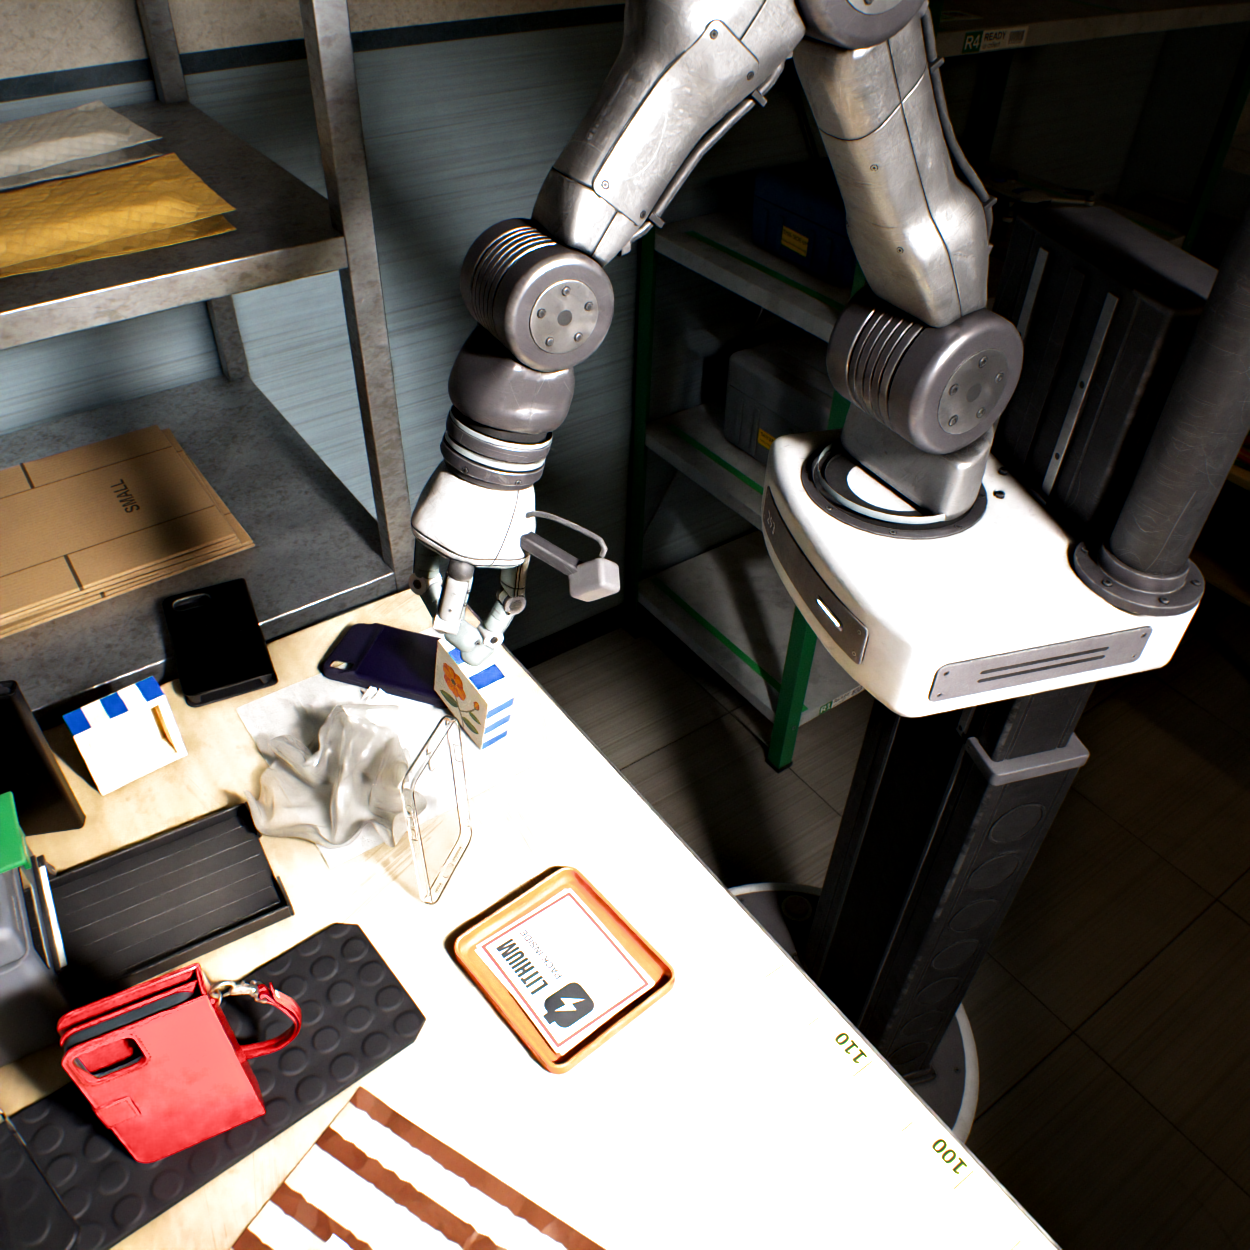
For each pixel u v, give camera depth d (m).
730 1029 0.740
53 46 1.144
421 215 1.540
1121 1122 1.551
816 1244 0.630
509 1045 0.726
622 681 2.273
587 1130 0.682
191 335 1.435
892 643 0.675
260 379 1.535
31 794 0.819
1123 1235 1.425
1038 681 0.708
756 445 1.926
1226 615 2.507
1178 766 2.120
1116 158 2.542
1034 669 0.695
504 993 0.753
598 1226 0.636
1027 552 0.725
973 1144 1.524
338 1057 0.710
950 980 1.178
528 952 0.776
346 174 0.852
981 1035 1.659
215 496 1.224
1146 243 0.716
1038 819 0.982
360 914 0.804
